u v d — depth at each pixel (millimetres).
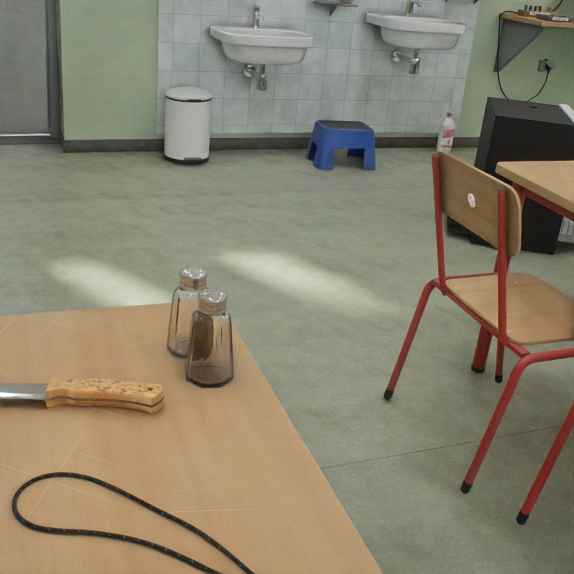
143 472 637
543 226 3098
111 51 3832
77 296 2457
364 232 3221
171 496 613
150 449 666
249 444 685
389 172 4117
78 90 3861
